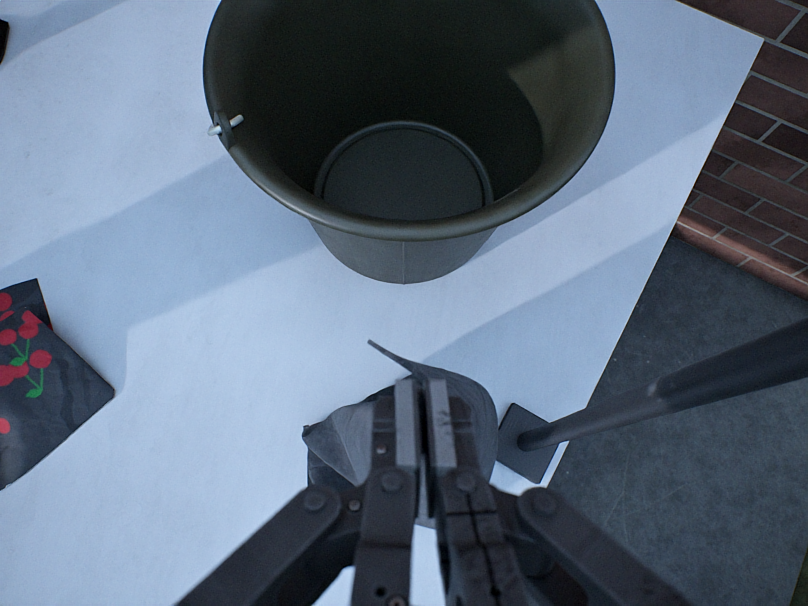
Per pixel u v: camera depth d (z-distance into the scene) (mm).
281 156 540
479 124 639
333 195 654
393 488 135
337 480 547
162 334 607
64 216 651
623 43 733
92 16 742
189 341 605
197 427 577
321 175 666
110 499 555
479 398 283
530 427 567
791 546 1288
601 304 621
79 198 658
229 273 630
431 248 490
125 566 536
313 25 530
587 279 630
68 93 704
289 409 583
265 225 648
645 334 1443
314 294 622
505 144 608
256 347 603
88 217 650
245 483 560
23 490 557
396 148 674
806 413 1382
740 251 1438
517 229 649
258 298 621
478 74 590
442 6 545
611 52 435
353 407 474
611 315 617
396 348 604
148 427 576
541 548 132
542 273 632
